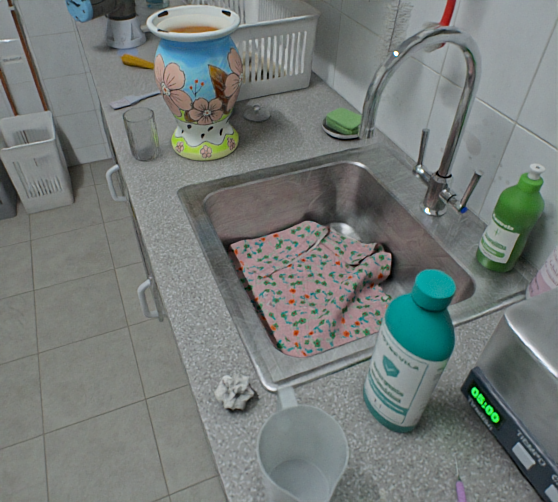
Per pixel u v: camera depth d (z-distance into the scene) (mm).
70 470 1430
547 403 492
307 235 1083
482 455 580
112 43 1519
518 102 766
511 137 798
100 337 1789
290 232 1090
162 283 782
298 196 1063
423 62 953
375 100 687
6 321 1838
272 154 1072
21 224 2260
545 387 489
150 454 1470
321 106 1245
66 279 2004
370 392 599
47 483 1402
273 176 1006
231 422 608
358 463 572
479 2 786
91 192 2451
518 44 738
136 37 1532
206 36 854
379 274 990
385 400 570
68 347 1754
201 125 999
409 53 655
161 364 1707
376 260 998
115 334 1801
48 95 2339
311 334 876
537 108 736
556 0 662
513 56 752
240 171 1021
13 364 1698
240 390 603
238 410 620
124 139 1112
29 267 2052
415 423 585
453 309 746
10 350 1741
